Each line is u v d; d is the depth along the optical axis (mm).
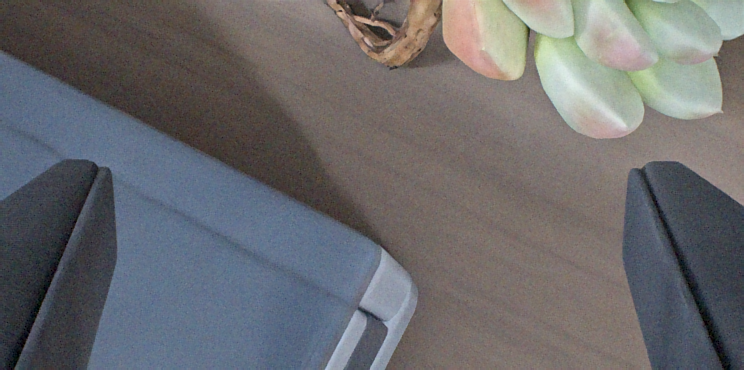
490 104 252
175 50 261
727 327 121
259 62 259
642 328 142
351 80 256
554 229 247
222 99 259
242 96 258
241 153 257
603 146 248
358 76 256
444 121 252
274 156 256
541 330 245
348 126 255
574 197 247
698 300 126
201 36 261
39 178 147
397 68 255
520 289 246
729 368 116
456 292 248
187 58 261
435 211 250
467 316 247
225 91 259
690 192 143
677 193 143
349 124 255
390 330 233
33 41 265
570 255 246
